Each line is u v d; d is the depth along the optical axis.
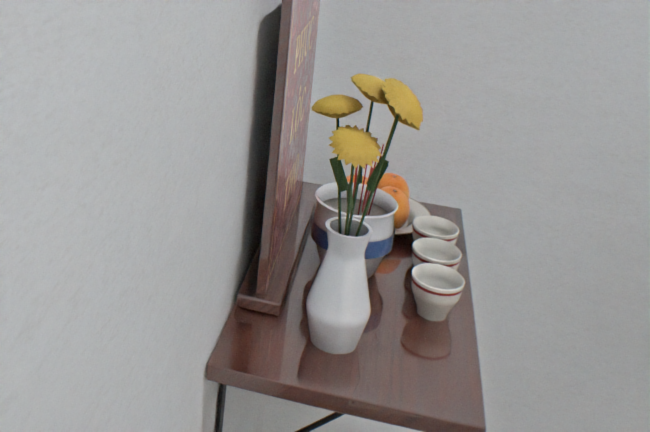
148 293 0.552
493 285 1.252
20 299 0.346
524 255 1.220
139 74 0.468
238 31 0.740
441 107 1.213
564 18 1.107
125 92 0.448
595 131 1.130
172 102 0.547
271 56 0.958
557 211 1.182
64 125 0.370
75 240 0.402
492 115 1.185
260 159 0.978
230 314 0.891
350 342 0.813
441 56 1.193
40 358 0.377
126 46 0.439
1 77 0.304
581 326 1.211
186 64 0.570
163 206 0.560
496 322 1.265
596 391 1.226
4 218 0.322
